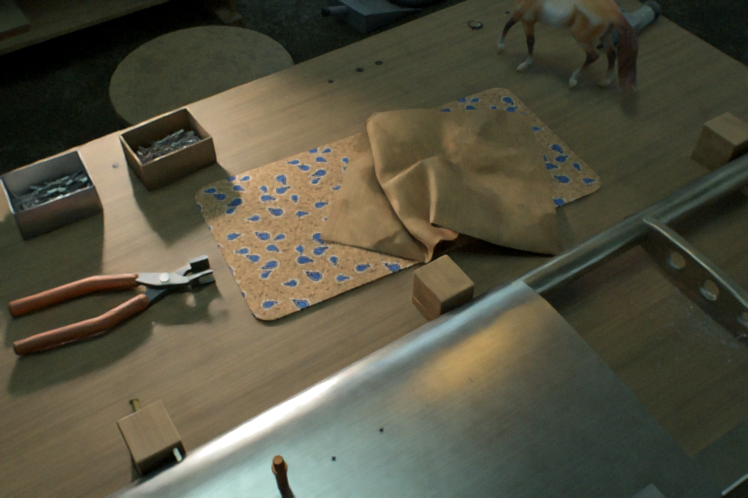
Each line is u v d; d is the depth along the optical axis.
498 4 1.158
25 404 0.721
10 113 2.301
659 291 0.793
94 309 0.793
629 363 0.736
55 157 0.890
